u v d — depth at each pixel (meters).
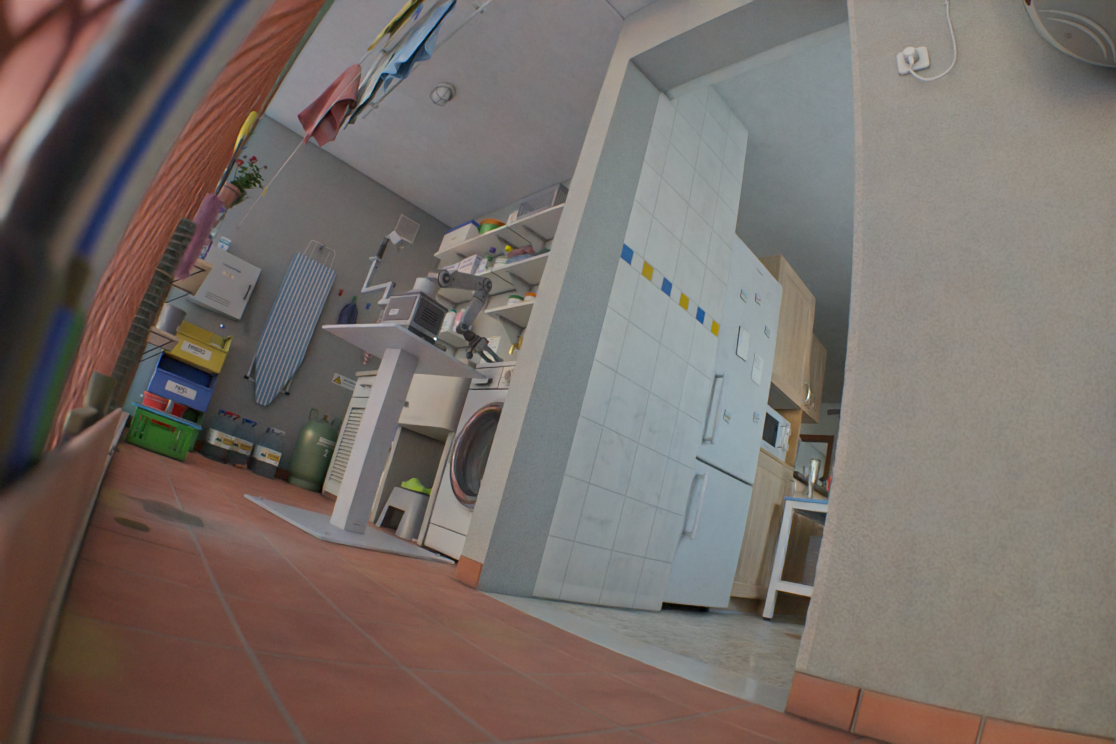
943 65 1.032
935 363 0.876
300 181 3.820
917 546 0.792
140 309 0.886
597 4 2.237
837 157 2.732
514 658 0.863
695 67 2.023
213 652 0.469
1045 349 0.734
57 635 0.342
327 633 0.682
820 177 2.932
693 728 0.674
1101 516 0.593
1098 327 0.673
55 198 0.100
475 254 3.991
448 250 4.033
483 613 1.201
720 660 1.268
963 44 1.004
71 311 0.147
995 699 0.609
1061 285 0.738
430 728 0.483
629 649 1.186
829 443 6.375
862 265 1.051
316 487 3.627
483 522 1.618
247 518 1.422
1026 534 0.670
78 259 0.144
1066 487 0.647
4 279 0.089
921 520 0.803
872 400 0.943
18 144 0.114
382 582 1.199
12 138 0.108
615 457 1.944
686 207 2.301
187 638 0.475
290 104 3.433
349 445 3.427
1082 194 0.739
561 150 3.386
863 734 0.721
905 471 0.853
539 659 0.899
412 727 0.472
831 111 2.442
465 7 2.404
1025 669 0.596
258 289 3.622
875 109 1.143
